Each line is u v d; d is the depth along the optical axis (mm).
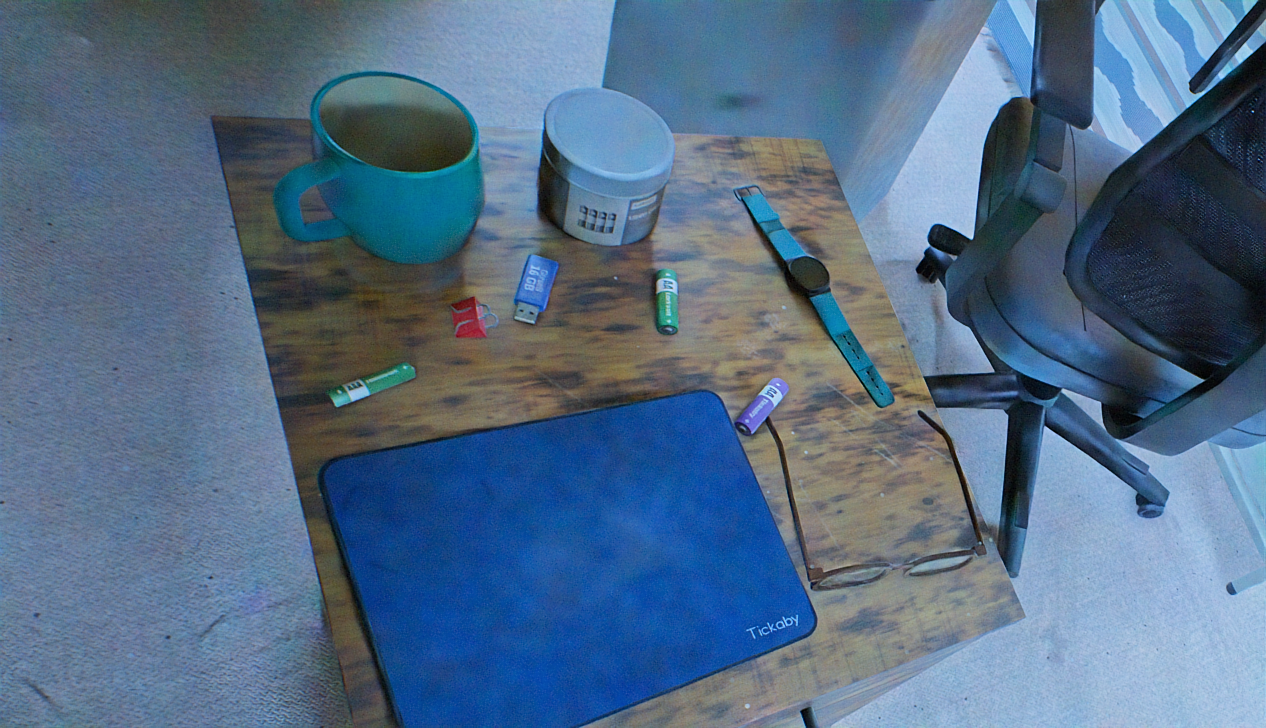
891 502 665
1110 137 2048
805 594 595
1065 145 1153
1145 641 1474
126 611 845
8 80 969
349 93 502
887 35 969
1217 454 1587
